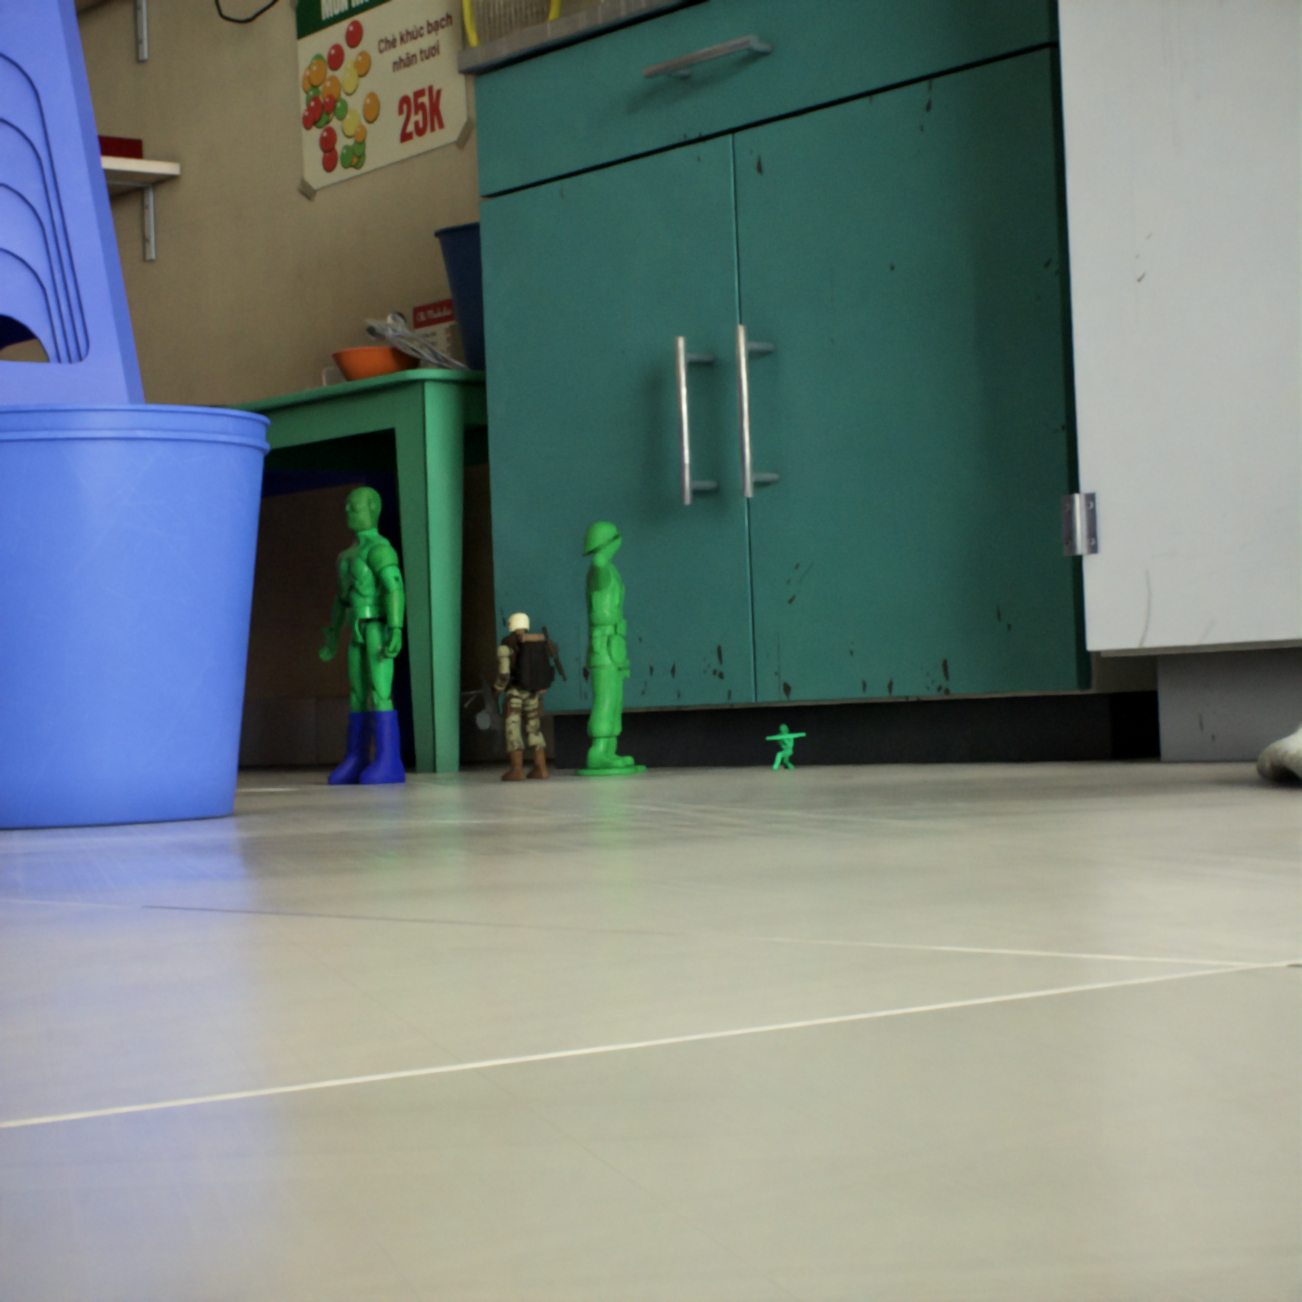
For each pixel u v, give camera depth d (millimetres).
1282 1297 299
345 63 4403
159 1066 545
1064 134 2527
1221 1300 299
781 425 2981
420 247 4265
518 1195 381
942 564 2807
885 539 2867
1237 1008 568
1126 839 1237
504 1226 359
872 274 2874
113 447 1953
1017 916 832
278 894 1098
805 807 1787
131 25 4900
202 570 2004
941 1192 371
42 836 1823
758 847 1313
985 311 2757
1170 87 2435
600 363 3207
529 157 3299
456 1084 499
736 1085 483
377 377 3516
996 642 2754
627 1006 621
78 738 1962
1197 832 1273
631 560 3172
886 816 1606
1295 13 2334
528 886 1073
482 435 4074
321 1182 399
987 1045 524
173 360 4814
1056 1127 422
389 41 4313
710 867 1151
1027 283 2715
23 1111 488
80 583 1953
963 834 1360
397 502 4151
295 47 4513
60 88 2331
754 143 3005
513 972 715
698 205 3075
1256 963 663
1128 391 2476
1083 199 2512
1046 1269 318
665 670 3131
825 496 2932
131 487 1961
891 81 2849
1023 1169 386
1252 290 2373
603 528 2996
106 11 4964
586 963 732
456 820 1801
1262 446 2368
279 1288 325
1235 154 2384
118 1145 442
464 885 1096
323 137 4453
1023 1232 341
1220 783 1925
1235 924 773
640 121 3146
